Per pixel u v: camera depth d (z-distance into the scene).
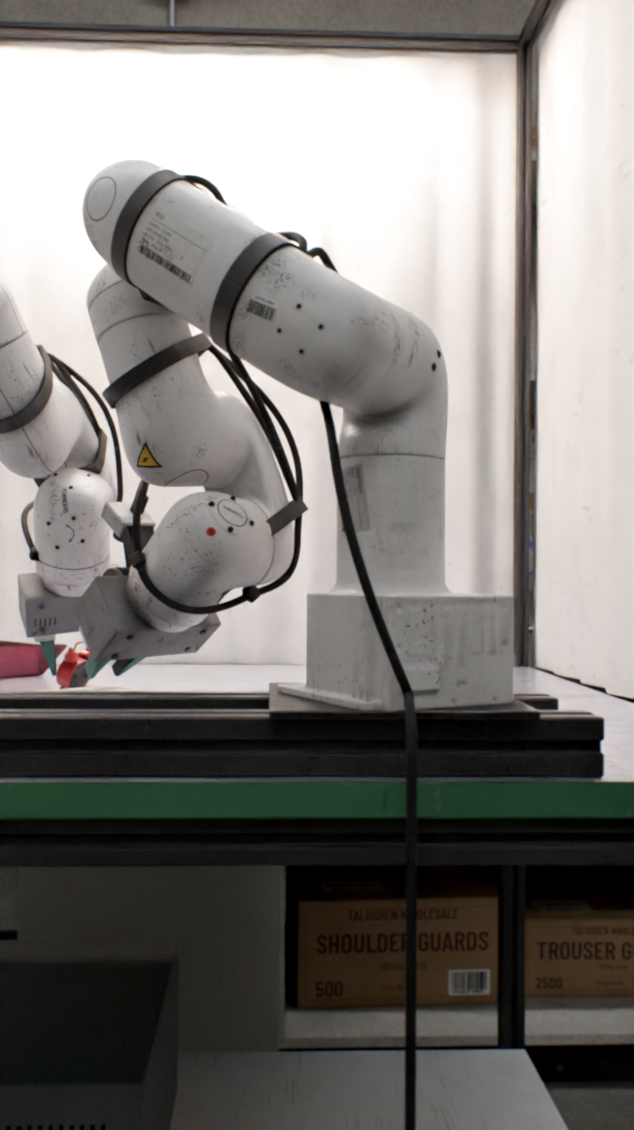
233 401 0.882
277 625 1.570
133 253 0.724
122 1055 1.062
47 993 1.217
